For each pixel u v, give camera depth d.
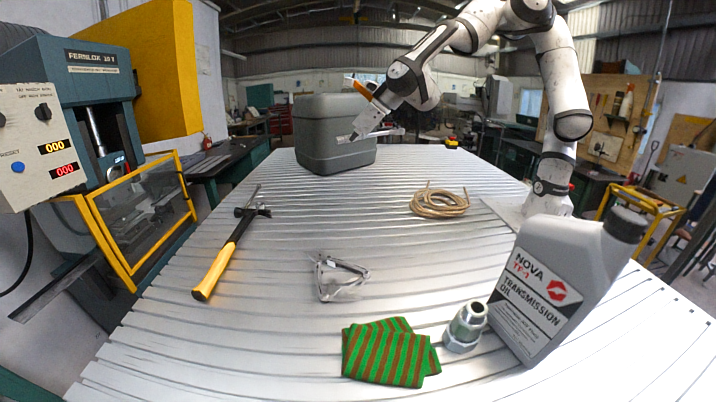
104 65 0.345
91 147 0.362
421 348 0.273
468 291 0.382
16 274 0.306
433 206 0.679
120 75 0.405
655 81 0.698
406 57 0.463
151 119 0.580
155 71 0.510
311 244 0.531
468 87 9.302
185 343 0.259
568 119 0.379
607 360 0.189
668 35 1.723
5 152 0.156
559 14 3.935
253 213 0.619
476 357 0.267
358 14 4.579
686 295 0.789
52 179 0.247
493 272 0.420
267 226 0.599
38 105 0.204
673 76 1.846
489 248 0.495
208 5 1.367
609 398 0.145
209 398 0.193
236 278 0.412
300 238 0.552
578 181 1.151
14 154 0.171
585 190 1.094
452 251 0.496
